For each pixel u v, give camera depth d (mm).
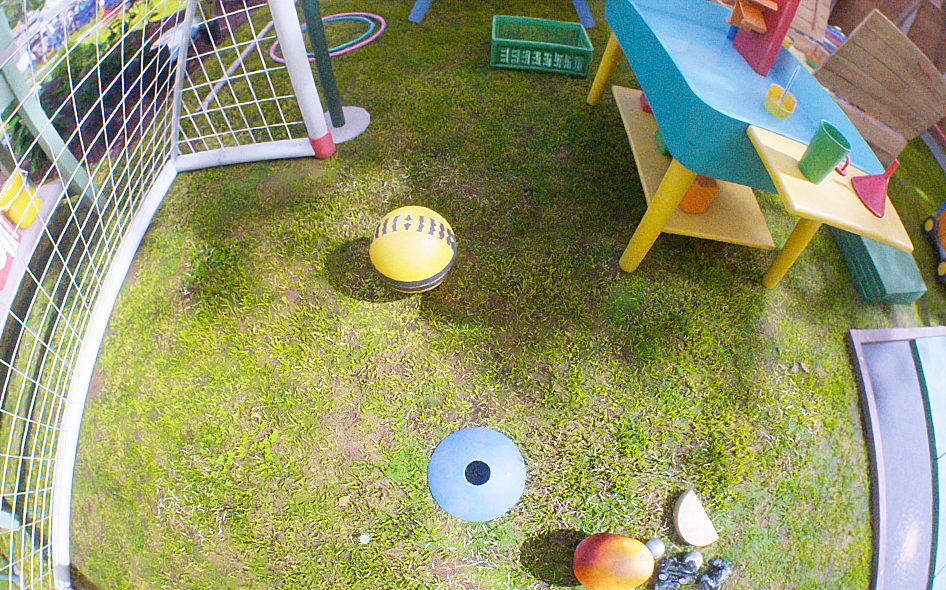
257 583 569
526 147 1143
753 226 876
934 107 795
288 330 843
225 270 898
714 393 776
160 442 686
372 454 720
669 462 710
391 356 820
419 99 1272
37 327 799
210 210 1025
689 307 880
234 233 980
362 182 1065
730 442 722
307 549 618
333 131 1178
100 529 551
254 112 1264
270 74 1432
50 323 818
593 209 1028
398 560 621
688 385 790
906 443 646
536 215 1001
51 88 1297
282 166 1109
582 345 838
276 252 947
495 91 1302
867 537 537
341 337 834
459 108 1240
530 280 913
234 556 591
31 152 1079
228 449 703
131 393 741
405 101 1260
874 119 1196
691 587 572
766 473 678
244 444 712
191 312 858
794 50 1843
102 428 685
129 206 1056
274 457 700
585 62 1314
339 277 907
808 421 719
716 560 592
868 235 385
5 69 366
